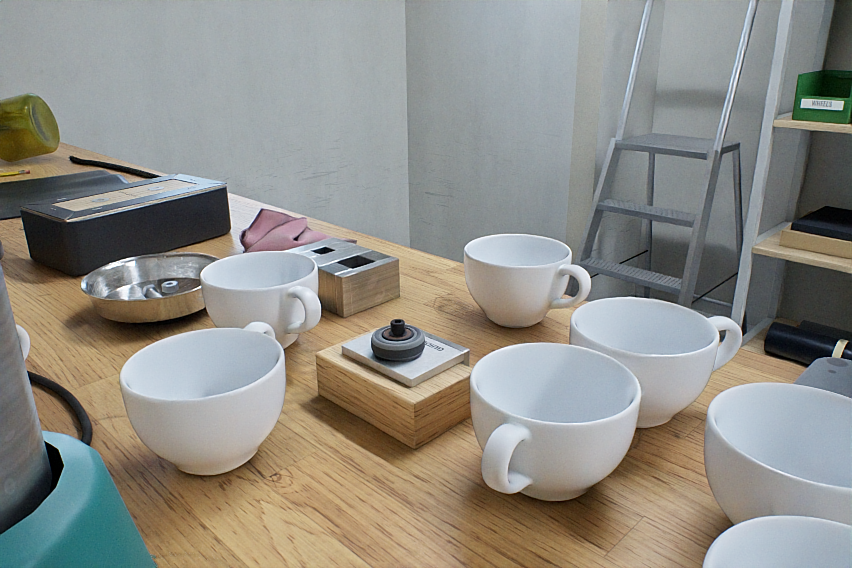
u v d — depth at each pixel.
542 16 2.386
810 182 2.285
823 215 2.113
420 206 3.075
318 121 2.656
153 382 0.416
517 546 0.344
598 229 2.520
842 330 2.157
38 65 1.925
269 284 0.589
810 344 2.067
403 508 0.372
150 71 2.151
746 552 0.264
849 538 0.260
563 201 2.524
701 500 0.376
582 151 2.413
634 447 0.423
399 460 0.413
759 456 0.369
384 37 2.790
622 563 0.333
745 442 0.369
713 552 0.249
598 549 0.342
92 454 0.141
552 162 2.514
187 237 0.810
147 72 2.145
